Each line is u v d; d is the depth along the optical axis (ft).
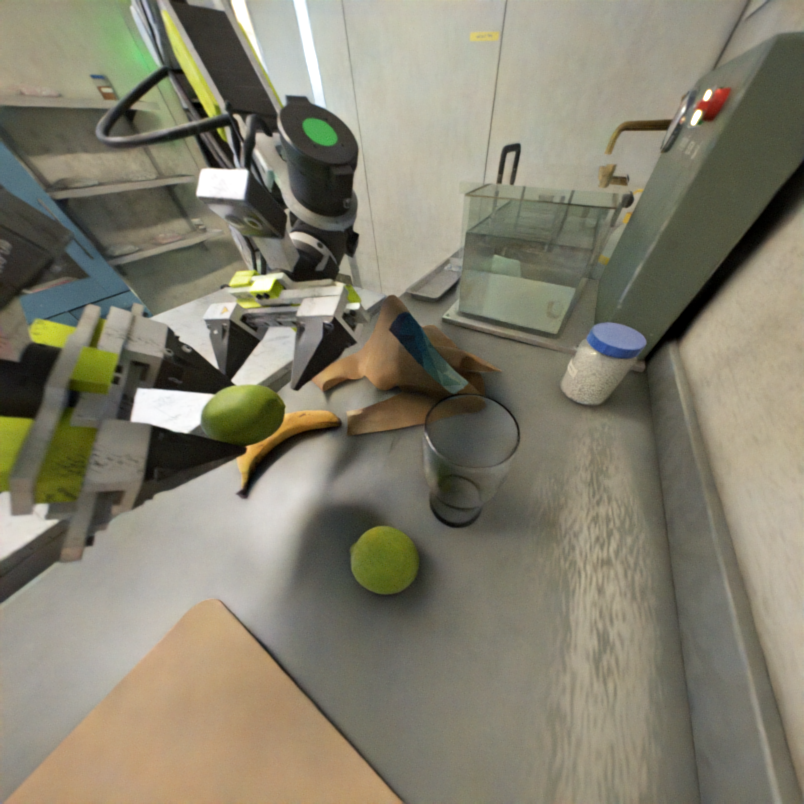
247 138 0.656
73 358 0.484
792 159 0.917
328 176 0.693
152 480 0.494
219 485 1.089
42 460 0.419
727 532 0.785
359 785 0.589
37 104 4.069
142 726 0.646
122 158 5.318
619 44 2.932
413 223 5.269
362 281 6.860
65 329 0.598
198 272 7.057
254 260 1.606
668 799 0.585
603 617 0.801
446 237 5.166
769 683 0.573
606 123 3.343
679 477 1.006
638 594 0.840
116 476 0.453
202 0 0.978
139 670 0.712
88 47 4.597
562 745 0.635
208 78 0.837
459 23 3.331
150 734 0.637
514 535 0.960
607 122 3.334
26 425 0.408
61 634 0.770
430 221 5.098
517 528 0.977
